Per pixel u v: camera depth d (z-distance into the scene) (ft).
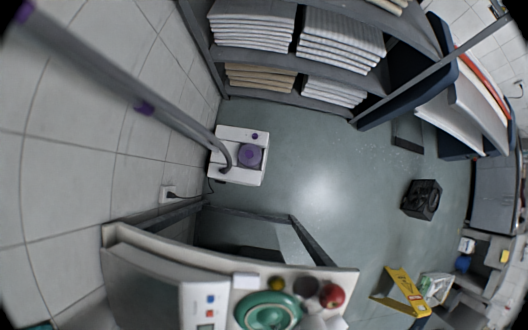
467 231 3.802
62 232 0.714
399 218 4.235
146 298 0.938
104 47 0.811
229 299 1.294
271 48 2.503
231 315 1.287
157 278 0.947
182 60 2.078
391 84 2.713
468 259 3.609
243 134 3.655
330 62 2.474
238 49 2.583
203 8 2.004
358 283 4.171
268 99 3.987
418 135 4.322
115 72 0.587
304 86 3.648
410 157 4.297
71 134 0.777
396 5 1.069
